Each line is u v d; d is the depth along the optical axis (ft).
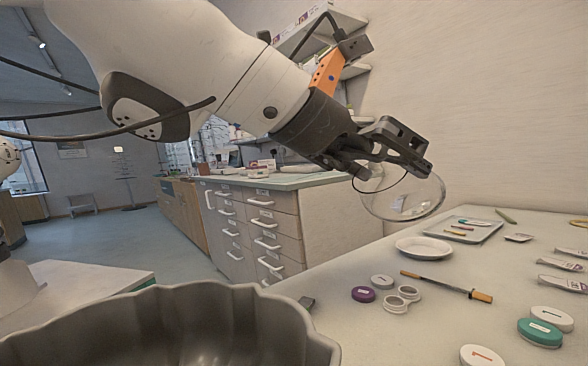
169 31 0.515
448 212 2.232
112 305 0.732
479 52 2.146
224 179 3.654
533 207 2.093
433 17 2.360
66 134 14.449
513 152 2.116
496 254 1.347
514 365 0.683
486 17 2.059
